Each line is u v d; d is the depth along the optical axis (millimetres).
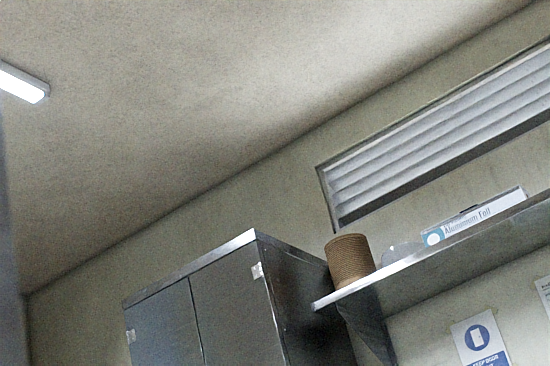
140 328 3042
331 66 3157
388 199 3249
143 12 2711
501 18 3138
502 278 2854
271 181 3524
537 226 2658
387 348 3006
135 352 3022
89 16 2674
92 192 3515
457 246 2652
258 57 3022
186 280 2989
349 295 2793
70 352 3879
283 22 2896
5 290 626
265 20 2868
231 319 2830
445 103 3211
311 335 2875
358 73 3229
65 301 3996
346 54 3117
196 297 2942
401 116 3264
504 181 2952
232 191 3625
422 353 2934
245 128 3370
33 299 4125
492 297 2854
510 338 2780
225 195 3640
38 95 2849
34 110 2997
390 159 3304
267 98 3236
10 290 630
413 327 2981
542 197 2519
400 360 2971
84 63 2850
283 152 3533
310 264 3116
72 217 3643
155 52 2882
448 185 3067
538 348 2720
